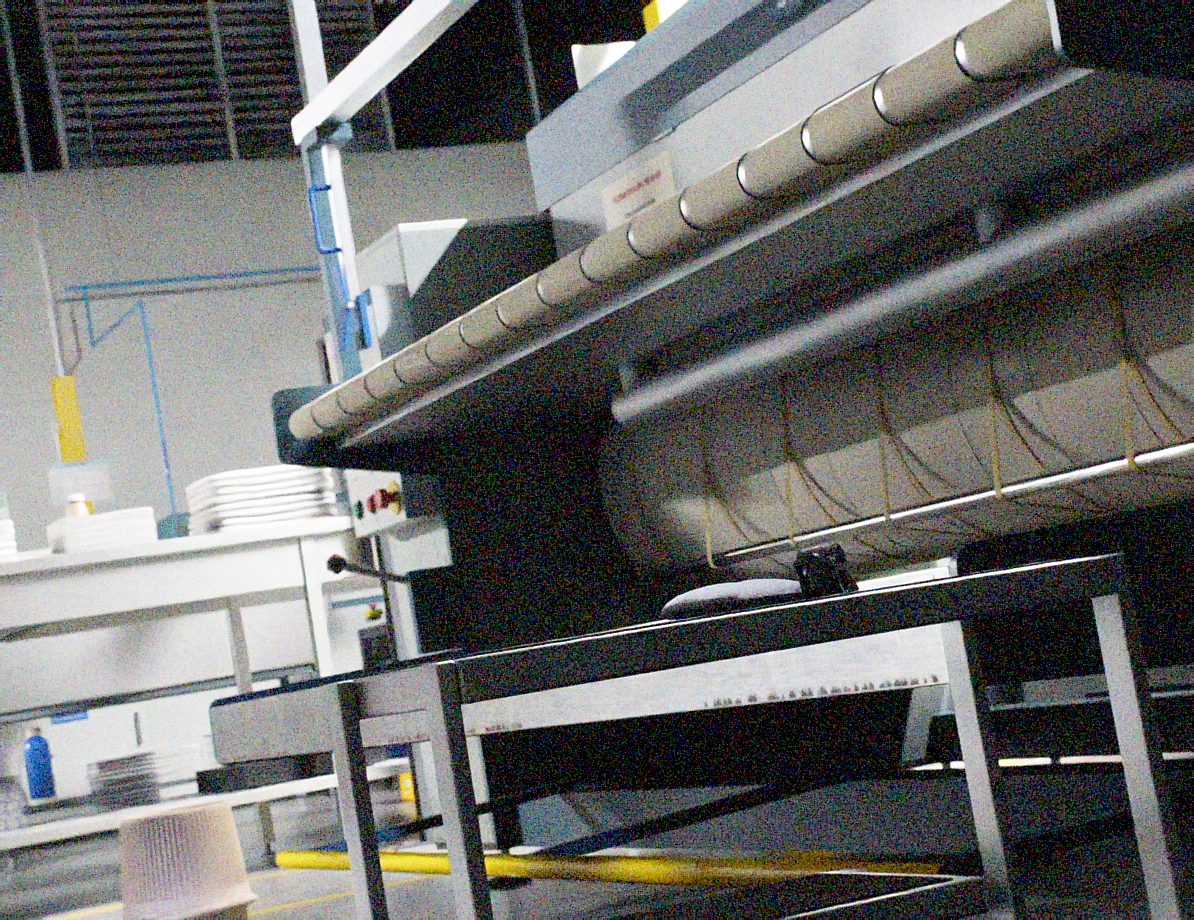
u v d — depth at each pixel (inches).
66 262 552.79
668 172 167.11
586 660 54.72
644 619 187.67
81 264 554.08
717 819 149.11
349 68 169.08
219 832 193.71
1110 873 132.40
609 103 174.66
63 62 562.07
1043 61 90.73
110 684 360.06
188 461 557.64
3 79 560.47
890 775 132.41
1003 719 187.16
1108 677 61.69
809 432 154.23
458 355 144.89
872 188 106.45
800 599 61.39
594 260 123.98
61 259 552.43
